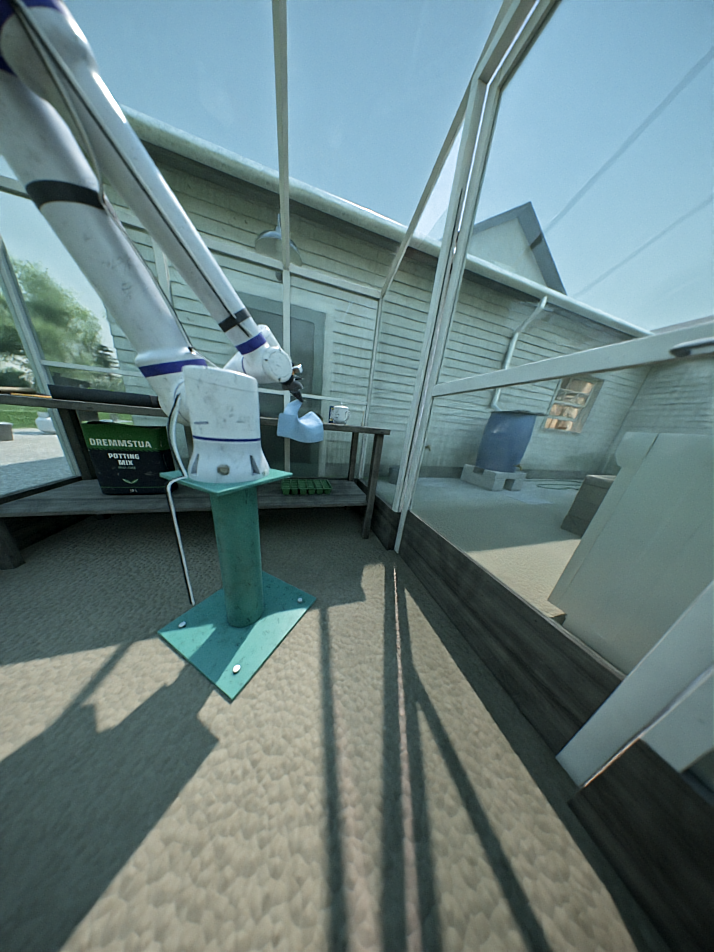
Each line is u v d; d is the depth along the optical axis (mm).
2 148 329
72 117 296
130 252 433
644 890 340
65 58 274
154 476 1077
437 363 899
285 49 631
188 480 499
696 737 299
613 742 404
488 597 666
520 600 573
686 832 304
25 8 243
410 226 1045
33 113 322
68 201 364
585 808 408
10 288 966
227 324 510
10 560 877
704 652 315
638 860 346
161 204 370
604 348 417
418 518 1038
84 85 289
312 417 1014
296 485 1374
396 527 1225
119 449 997
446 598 848
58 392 749
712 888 285
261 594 751
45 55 261
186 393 467
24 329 1020
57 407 734
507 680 607
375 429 1096
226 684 569
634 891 350
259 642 681
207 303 479
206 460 493
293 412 976
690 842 301
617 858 368
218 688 564
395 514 1188
